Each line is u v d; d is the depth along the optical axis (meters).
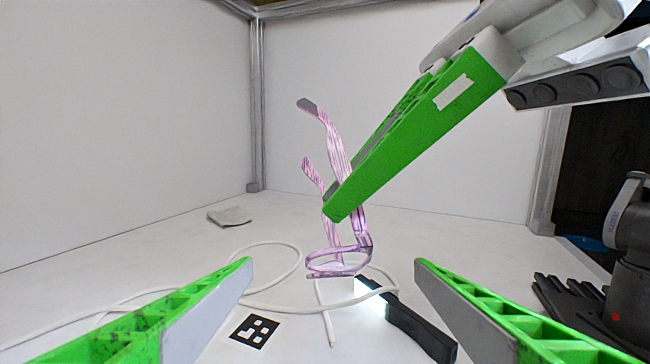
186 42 0.733
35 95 0.468
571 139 3.615
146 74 0.641
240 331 0.334
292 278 0.455
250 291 0.403
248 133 1.015
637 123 3.335
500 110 0.728
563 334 0.066
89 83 0.538
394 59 0.816
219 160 0.889
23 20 0.446
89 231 0.562
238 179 0.987
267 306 0.372
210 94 0.827
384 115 0.855
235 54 0.911
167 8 0.674
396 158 0.137
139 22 0.615
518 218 0.751
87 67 0.533
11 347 0.303
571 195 3.710
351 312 0.374
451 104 0.126
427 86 0.140
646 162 3.358
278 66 0.980
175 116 0.723
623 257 0.290
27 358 0.289
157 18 0.653
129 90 0.609
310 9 0.860
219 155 0.887
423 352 0.310
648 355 0.264
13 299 0.384
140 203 0.657
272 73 0.994
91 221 0.564
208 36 0.800
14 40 0.439
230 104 0.912
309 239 0.615
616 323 0.289
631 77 0.116
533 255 0.562
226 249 0.555
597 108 3.461
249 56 0.978
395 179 0.873
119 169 0.605
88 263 0.487
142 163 0.652
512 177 0.741
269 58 0.989
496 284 0.452
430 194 0.836
